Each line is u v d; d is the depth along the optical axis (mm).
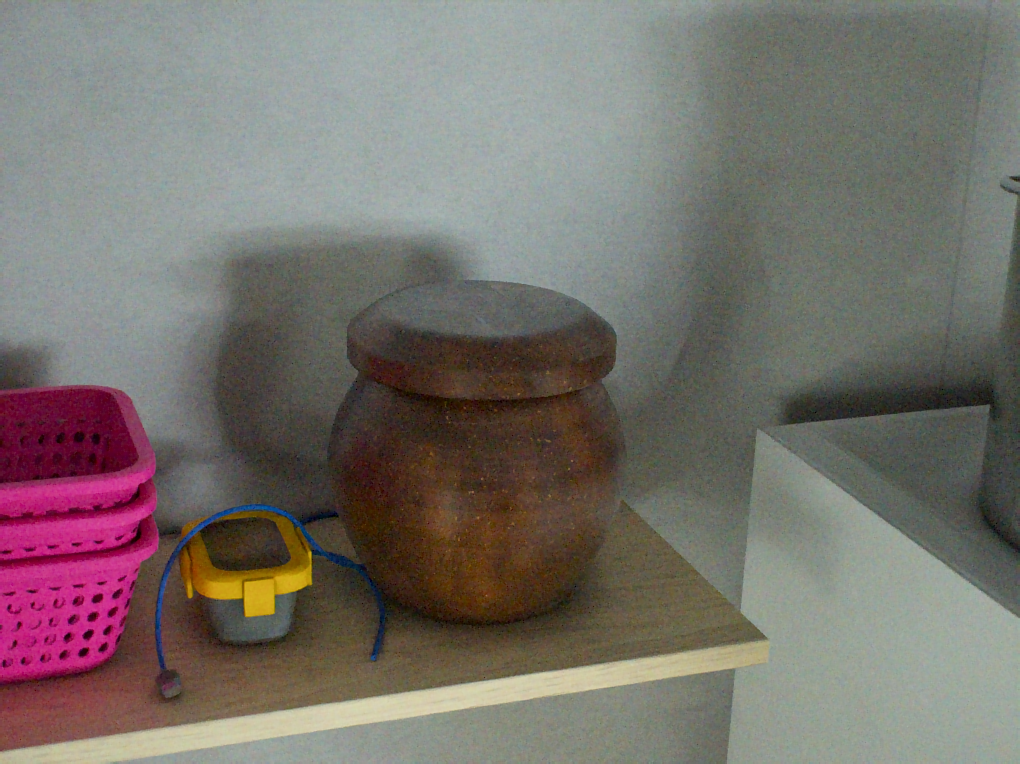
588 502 1060
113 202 1127
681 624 1111
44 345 1142
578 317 1076
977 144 1349
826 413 1384
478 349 1022
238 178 1150
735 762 1386
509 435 1032
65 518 953
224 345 1186
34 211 1111
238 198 1155
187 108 1123
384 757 1345
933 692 1099
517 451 1032
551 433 1043
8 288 1121
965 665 1062
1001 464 1108
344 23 1141
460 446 1029
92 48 1090
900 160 1329
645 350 1305
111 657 1029
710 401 1341
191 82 1118
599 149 1236
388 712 1012
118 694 998
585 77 1214
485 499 1029
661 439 1337
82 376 1158
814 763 1259
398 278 1215
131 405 1067
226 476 1219
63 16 1077
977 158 1353
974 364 1420
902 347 1388
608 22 1206
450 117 1189
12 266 1117
